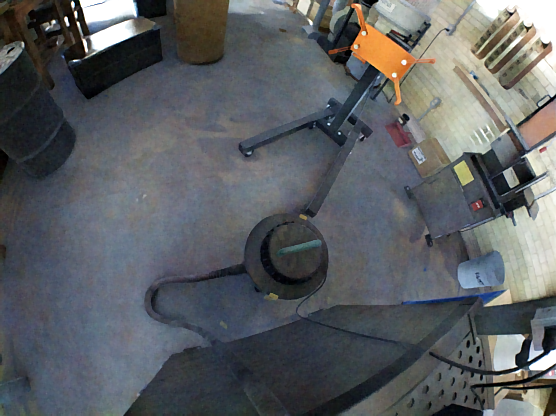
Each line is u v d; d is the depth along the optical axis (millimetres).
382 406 215
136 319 844
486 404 237
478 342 295
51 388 532
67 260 830
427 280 1347
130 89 1343
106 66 1153
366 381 260
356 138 1473
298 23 2551
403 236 1434
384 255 1328
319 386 299
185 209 1121
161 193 1118
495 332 253
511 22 647
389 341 359
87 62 994
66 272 806
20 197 828
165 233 1045
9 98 468
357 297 1169
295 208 1291
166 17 1917
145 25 1216
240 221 1175
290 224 801
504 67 915
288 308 1057
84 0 1681
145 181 1117
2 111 466
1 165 714
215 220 1142
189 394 349
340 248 1264
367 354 359
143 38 1226
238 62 1747
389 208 1496
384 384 233
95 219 957
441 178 1279
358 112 1874
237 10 2338
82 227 918
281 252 688
